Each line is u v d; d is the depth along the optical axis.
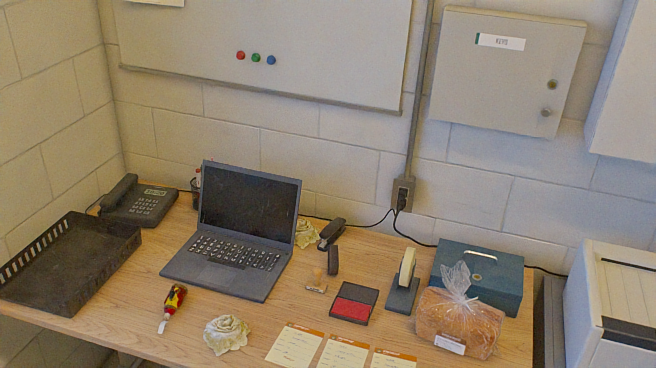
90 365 2.151
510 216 1.702
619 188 1.553
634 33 1.218
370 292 1.598
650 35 1.210
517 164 1.612
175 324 1.466
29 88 1.593
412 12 1.492
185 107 1.881
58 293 1.537
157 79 1.860
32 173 1.669
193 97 1.850
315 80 1.665
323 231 1.743
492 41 1.400
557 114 1.440
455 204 1.741
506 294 1.507
